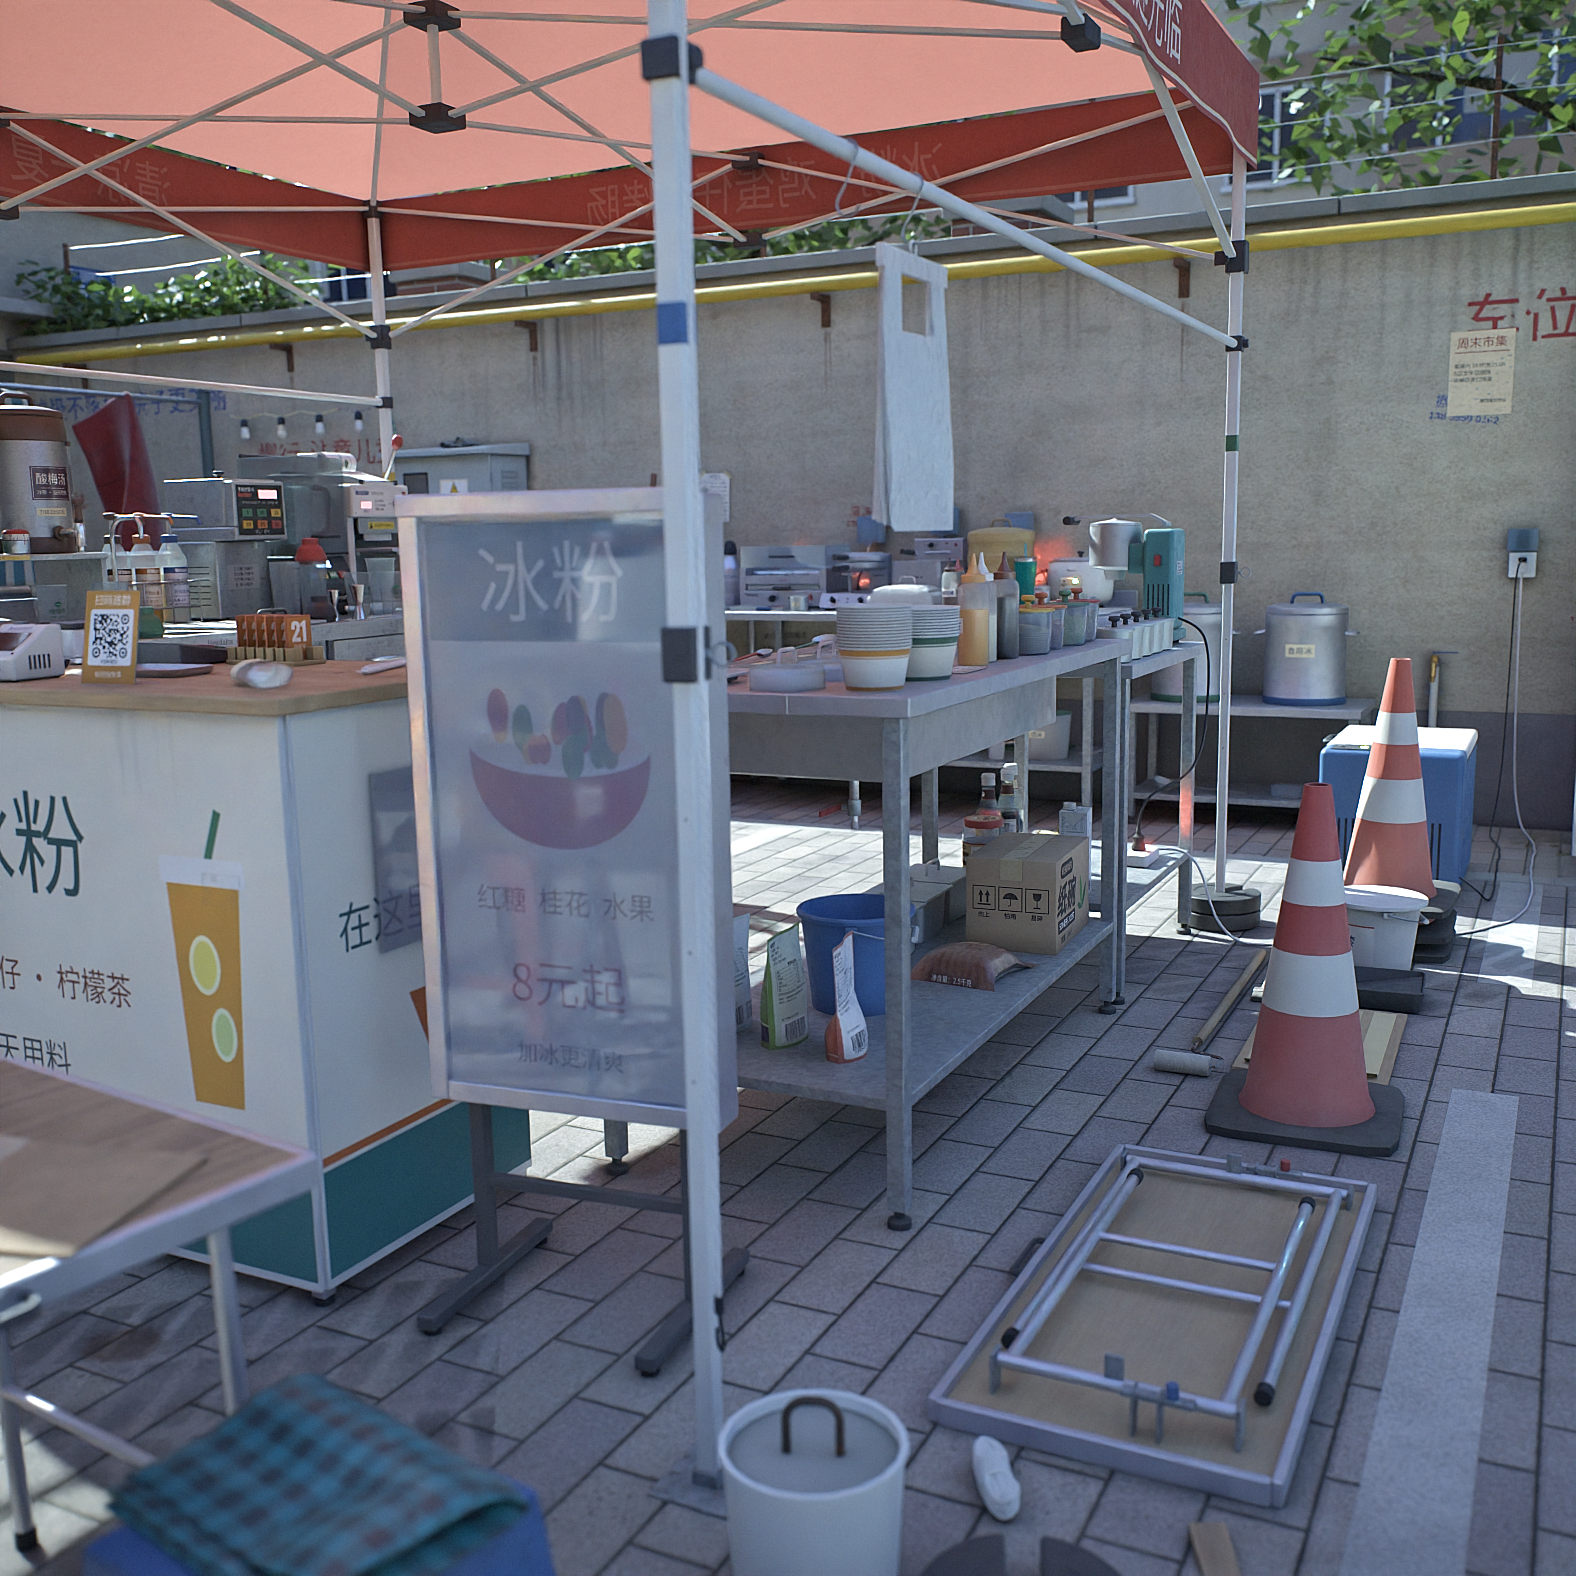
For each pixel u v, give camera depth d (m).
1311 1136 2.801
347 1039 2.277
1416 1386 2.023
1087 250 6.041
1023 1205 2.588
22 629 2.480
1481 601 5.617
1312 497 5.817
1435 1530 1.733
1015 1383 2.014
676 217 1.591
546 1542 1.297
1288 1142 2.812
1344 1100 2.850
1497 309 5.448
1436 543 5.653
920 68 4.160
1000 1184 2.672
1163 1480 1.830
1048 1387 2.003
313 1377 1.420
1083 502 6.203
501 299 7.230
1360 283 5.629
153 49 4.025
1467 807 4.738
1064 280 6.099
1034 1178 2.694
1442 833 4.534
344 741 2.235
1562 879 4.846
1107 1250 2.380
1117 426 6.096
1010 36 2.854
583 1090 2.201
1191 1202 2.543
